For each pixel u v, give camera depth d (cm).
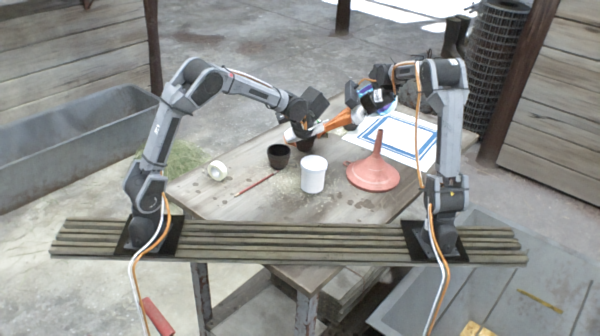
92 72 276.7
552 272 145.0
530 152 266.8
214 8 530.7
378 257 105.4
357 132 156.5
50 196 243.5
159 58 309.5
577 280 141.0
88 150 249.0
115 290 195.6
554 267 144.5
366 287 169.4
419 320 133.7
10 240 215.7
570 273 142.0
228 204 122.5
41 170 232.2
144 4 284.9
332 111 168.4
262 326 159.2
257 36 460.5
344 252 106.6
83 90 277.1
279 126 157.5
